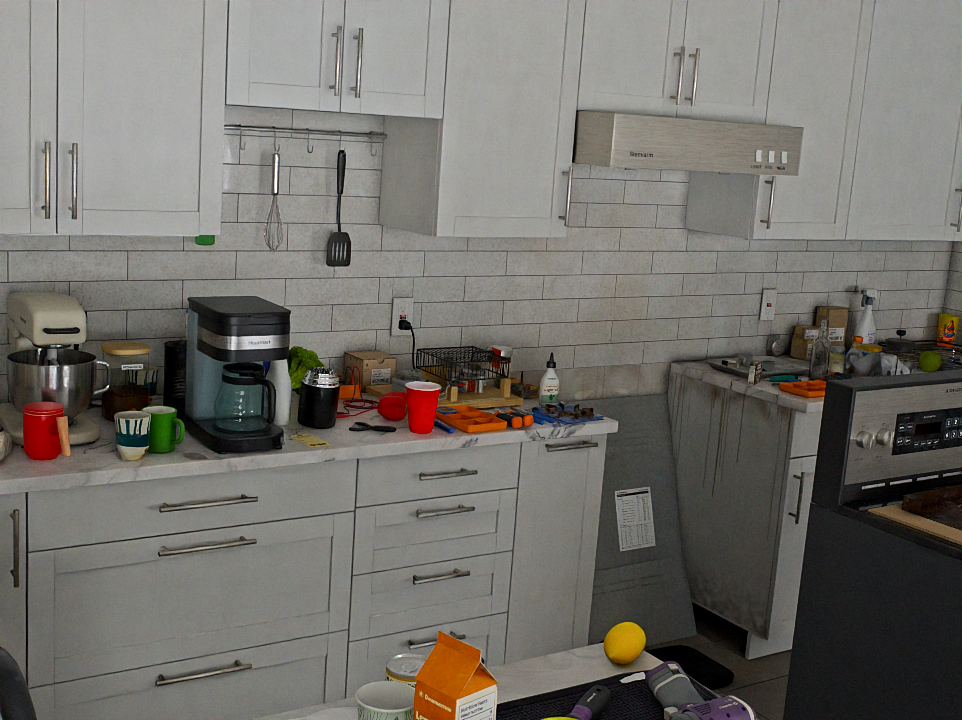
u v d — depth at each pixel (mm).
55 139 2826
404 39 3264
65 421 2715
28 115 2793
